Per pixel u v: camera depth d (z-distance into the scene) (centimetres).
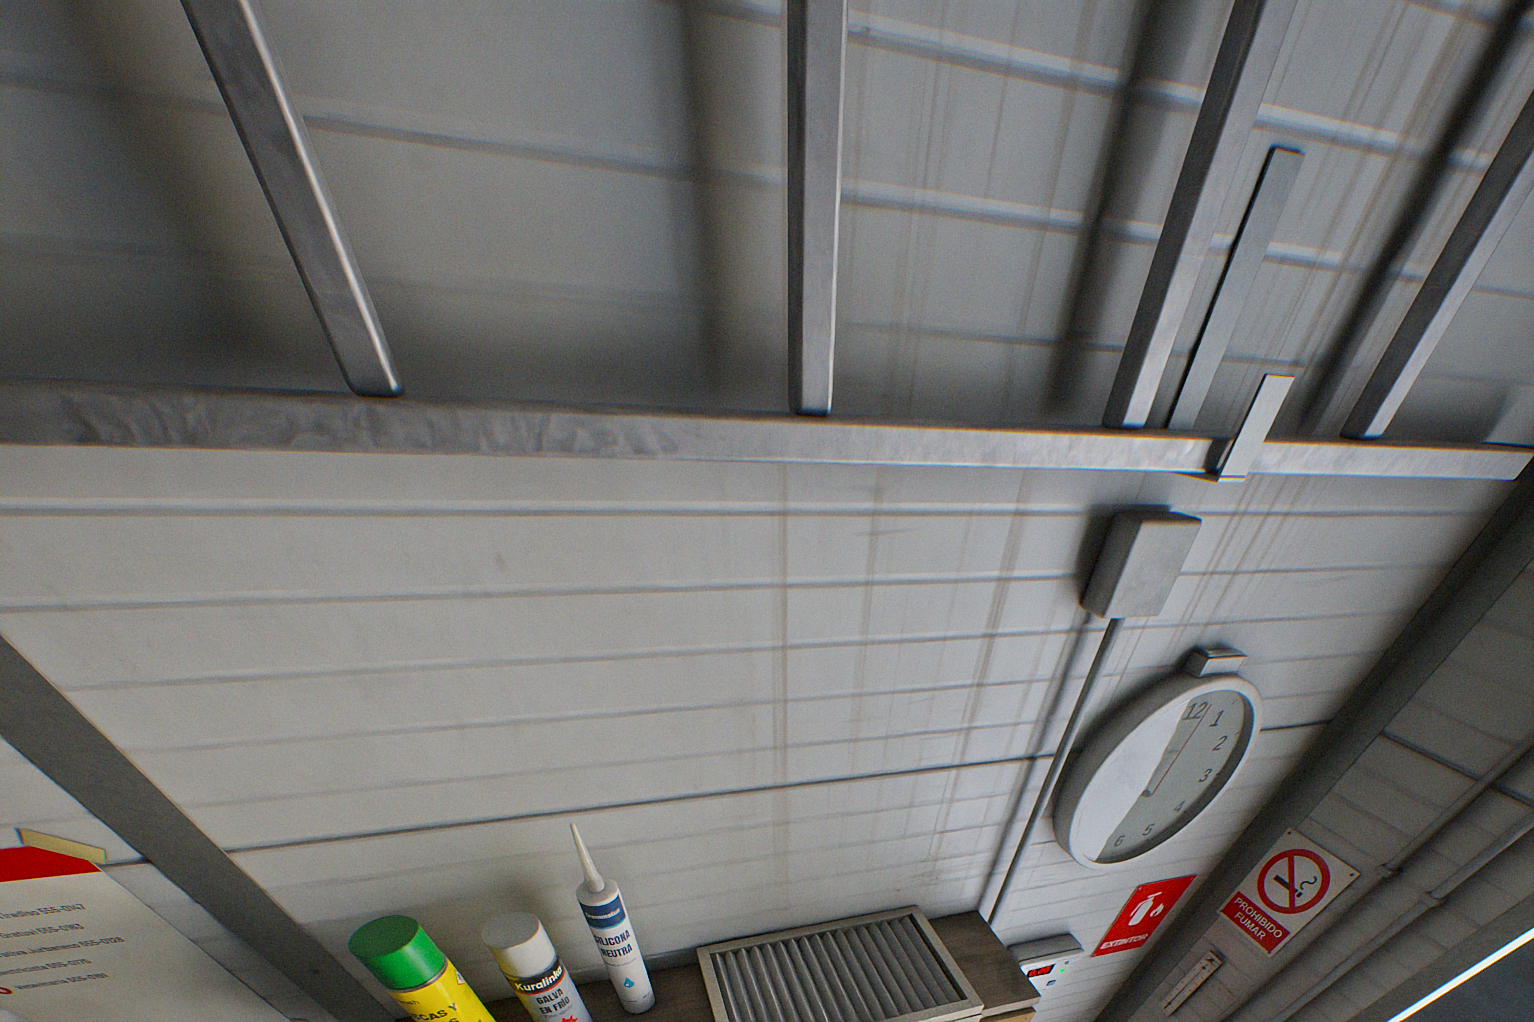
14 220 26.9
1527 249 46.0
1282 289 43.3
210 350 31.3
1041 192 35.9
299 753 47.5
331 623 41.7
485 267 31.9
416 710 47.7
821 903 81.9
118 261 28.5
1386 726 81.9
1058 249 38.0
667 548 44.2
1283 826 98.2
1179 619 63.1
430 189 29.5
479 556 41.3
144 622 38.7
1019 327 40.5
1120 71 33.2
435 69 27.2
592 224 31.8
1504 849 73.1
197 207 28.0
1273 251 41.5
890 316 38.1
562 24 27.2
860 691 58.4
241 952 60.1
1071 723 66.7
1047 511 50.5
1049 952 105.9
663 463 40.4
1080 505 50.9
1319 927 94.2
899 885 83.9
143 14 24.4
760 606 49.4
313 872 55.8
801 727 59.4
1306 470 47.9
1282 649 70.9
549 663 47.9
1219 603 63.0
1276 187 38.6
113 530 35.2
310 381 33.1
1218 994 117.8
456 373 34.5
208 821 49.4
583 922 71.1
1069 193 36.3
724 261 34.2
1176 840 96.5
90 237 27.8
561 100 28.7
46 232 27.4
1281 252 41.7
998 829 80.9
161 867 51.1
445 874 60.2
